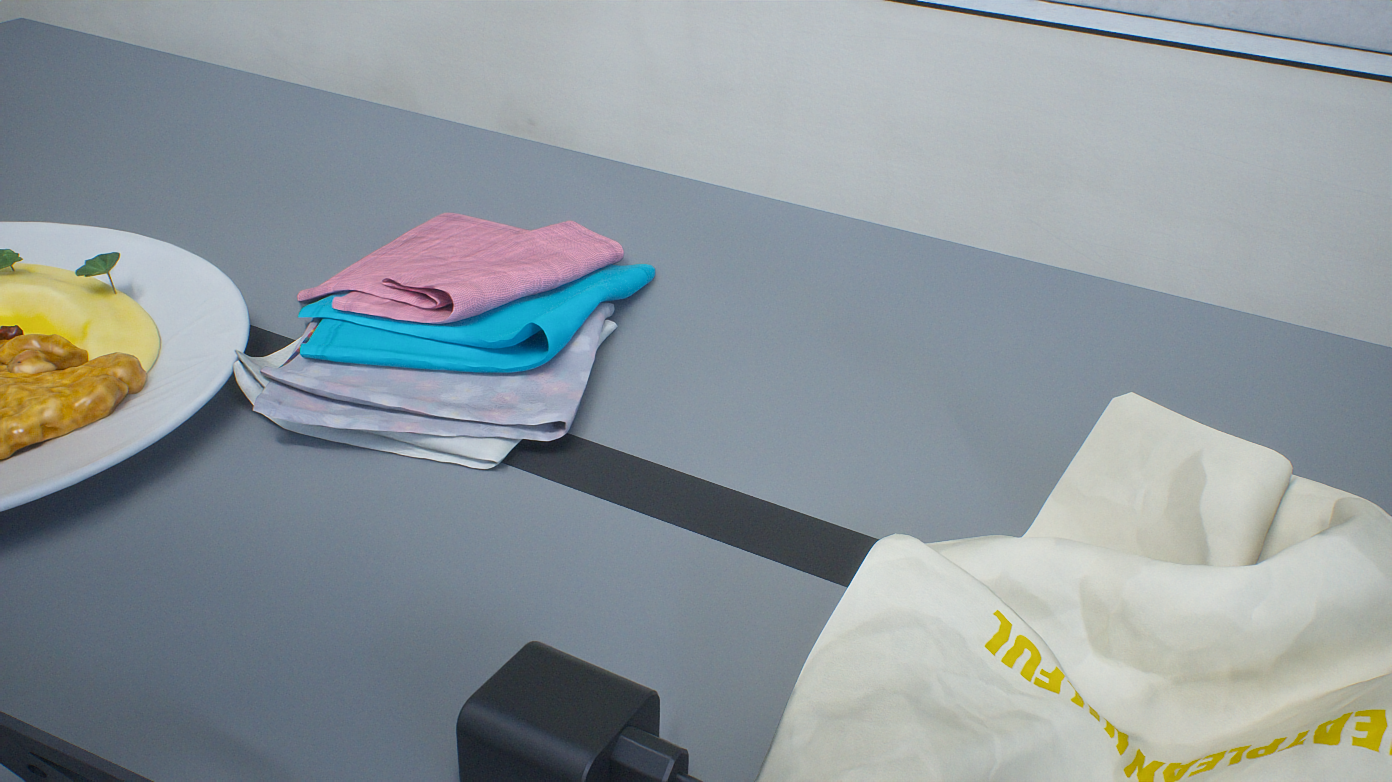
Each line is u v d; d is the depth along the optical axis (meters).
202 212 0.764
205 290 0.635
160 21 1.106
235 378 0.604
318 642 0.454
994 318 0.680
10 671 0.437
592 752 0.359
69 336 0.600
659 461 0.556
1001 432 0.585
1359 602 0.421
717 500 0.533
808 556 0.503
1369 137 0.698
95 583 0.477
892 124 0.826
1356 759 0.368
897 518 0.527
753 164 0.886
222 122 0.894
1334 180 0.715
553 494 0.533
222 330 0.601
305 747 0.412
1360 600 0.420
